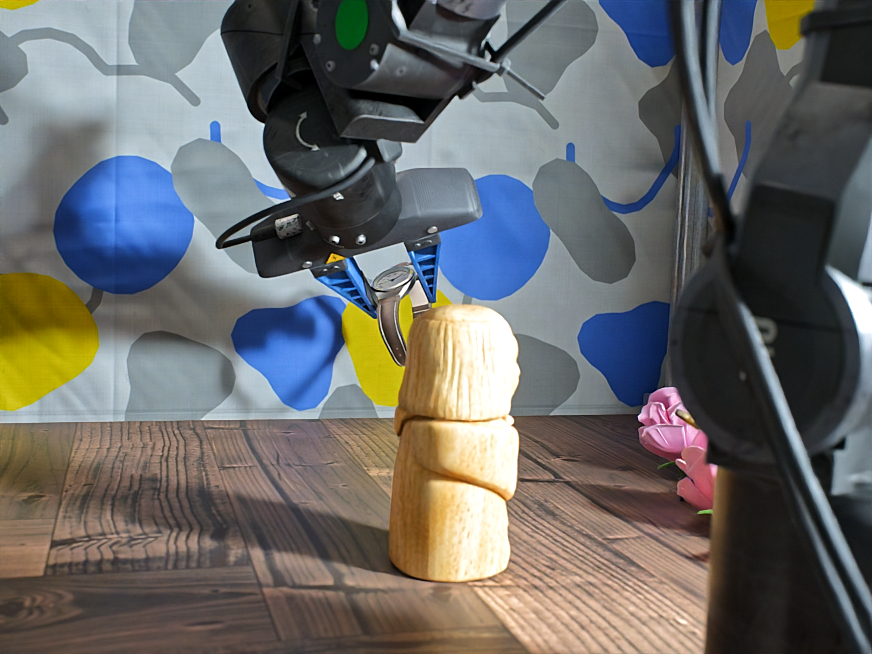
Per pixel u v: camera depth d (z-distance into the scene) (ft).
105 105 2.505
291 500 1.944
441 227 1.966
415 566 1.548
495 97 2.759
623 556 1.694
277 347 2.675
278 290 2.661
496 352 1.539
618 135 2.863
